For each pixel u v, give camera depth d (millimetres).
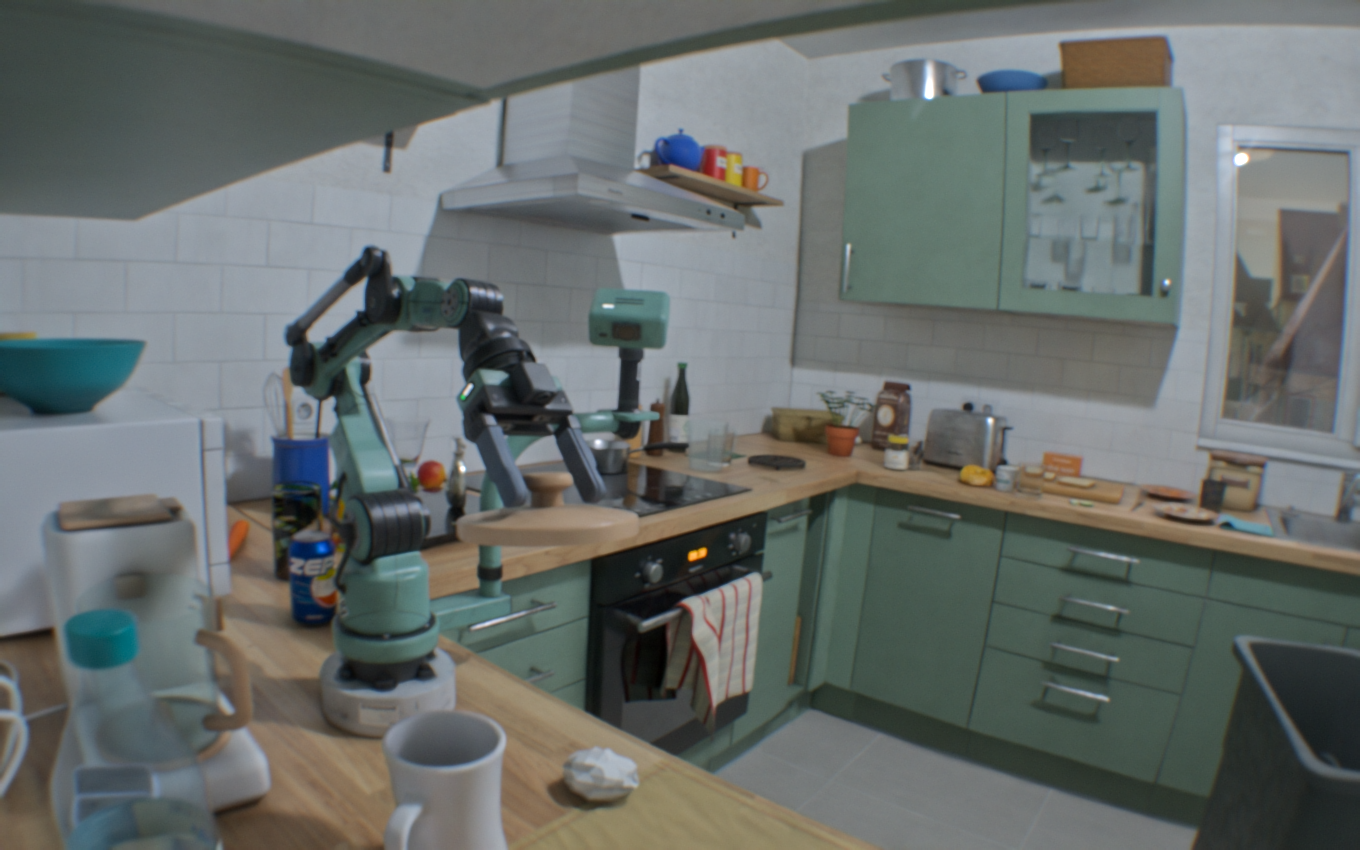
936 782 2122
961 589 2181
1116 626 1876
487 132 1887
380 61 324
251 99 378
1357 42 1679
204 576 954
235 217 1429
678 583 1699
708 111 2557
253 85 352
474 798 488
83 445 813
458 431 1946
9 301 1113
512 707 798
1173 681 1767
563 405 580
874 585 2372
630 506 1716
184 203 1342
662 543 1635
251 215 1454
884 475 2293
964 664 2178
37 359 795
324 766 643
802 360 3145
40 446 771
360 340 721
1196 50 2042
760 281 2915
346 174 1613
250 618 950
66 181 600
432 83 360
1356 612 1444
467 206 1741
